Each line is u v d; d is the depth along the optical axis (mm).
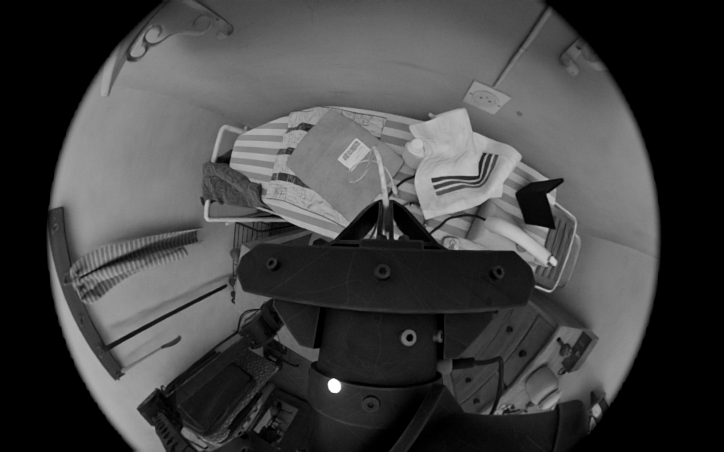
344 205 462
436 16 95
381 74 290
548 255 235
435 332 62
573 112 93
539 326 459
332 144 421
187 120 493
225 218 702
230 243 1108
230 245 1112
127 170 295
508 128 285
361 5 105
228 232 1062
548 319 421
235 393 719
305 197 490
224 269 1101
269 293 54
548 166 307
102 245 227
